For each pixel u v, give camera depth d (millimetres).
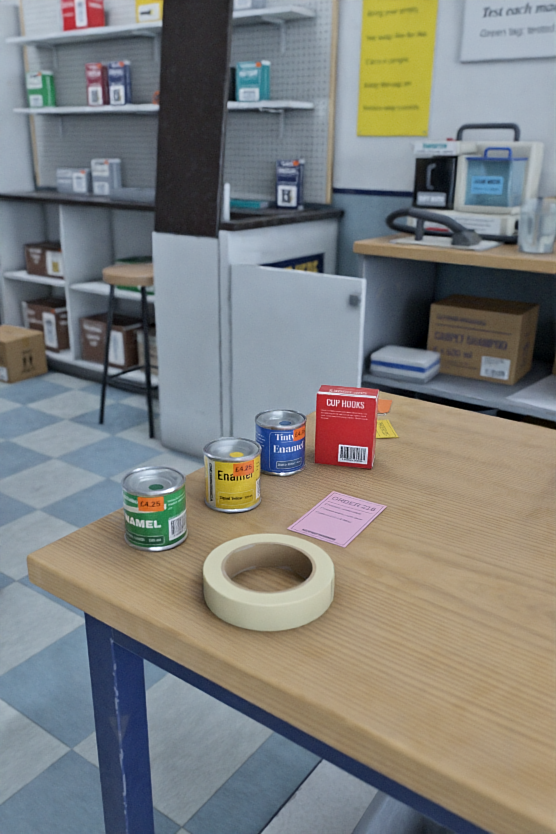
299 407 2426
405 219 2800
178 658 583
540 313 2597
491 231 2321
